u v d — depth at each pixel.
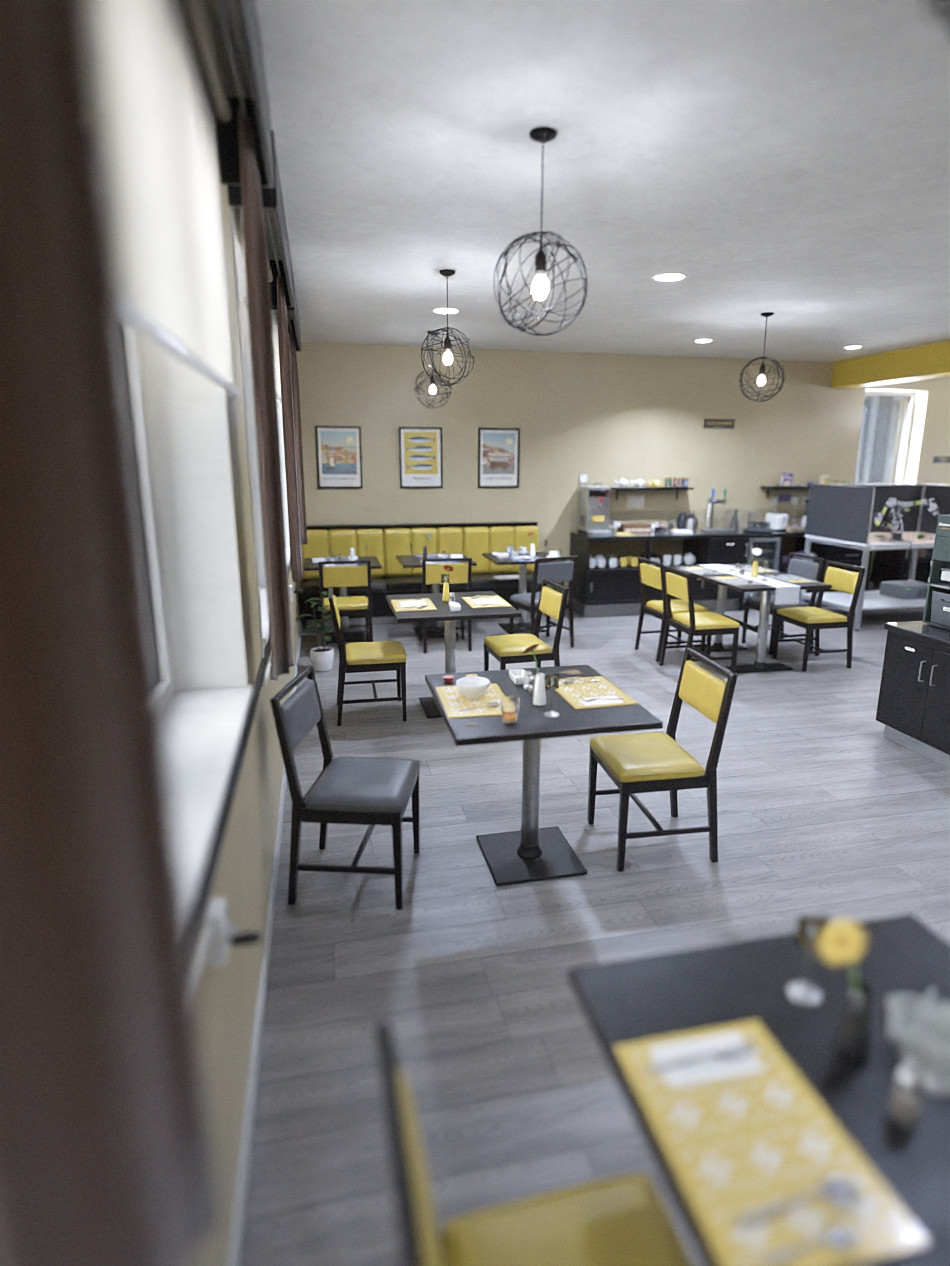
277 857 3.064
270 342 2.345
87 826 0.388
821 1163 1.015
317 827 3.426
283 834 3.361
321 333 6.688
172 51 1.400
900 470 9.293
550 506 8.129
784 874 3.053
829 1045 1.225
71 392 0.424
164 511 2.215
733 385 8.296
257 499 4.155
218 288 1.925
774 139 2.585
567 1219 1.221
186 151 1.509
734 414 8.379
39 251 0.398
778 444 8.590
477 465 7.841
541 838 3.299
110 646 0.462
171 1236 0.561
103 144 0.485
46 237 0.402
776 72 2.136
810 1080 1.156
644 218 3.443
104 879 0.471
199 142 1.704
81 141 0.479
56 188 0.401
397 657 4.701
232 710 2.165
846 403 8.670
